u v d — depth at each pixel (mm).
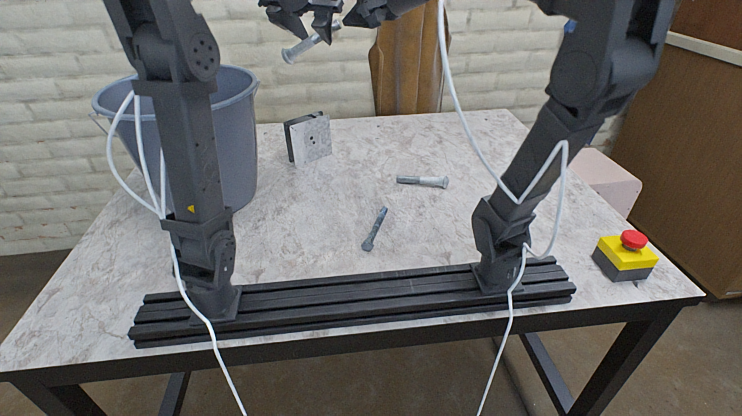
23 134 1538
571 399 1048
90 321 627
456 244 765
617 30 325
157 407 1266
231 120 714
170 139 457
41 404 637
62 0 1297
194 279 539
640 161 1770
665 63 1596
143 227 825
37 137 1553
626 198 1541
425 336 646
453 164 1023
